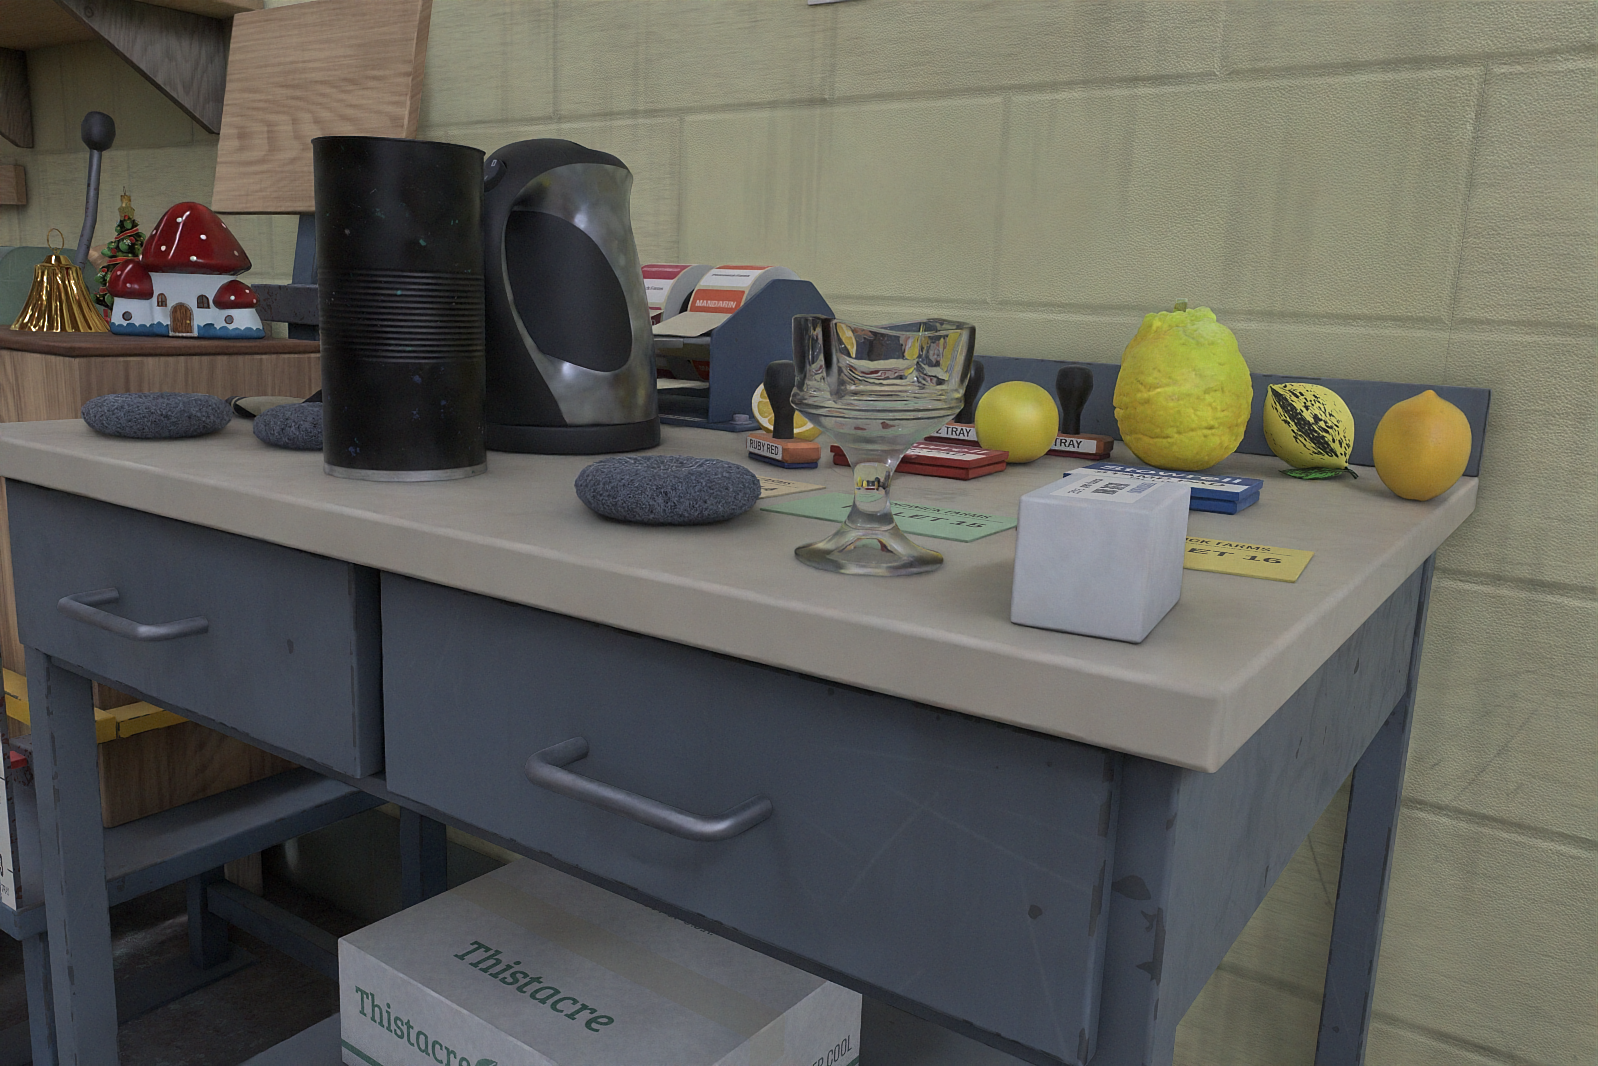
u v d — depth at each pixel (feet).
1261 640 1.504
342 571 2.253
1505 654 3.274
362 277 2.348
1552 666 3.216
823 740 1.678
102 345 3.768
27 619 3.017
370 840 6.349
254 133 5.127
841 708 1.654
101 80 6.834
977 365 3.398
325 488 2.316
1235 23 3.444
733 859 1.802
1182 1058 3.955
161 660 2.672
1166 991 1.528
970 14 3.886
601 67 4.775
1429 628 3.371
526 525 2.038
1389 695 2.943
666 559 1.823
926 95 4.010
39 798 3.207
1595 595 3.140
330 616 2.293
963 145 3.957
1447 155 3.192
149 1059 5.279
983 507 2.403
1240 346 3.552
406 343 2.378
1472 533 3.280
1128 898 1.496
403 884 4.899
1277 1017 3.760
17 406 3.954
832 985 3.671
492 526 2.018
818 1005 3.622
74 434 2.922
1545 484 3.169
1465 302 3.216
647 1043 3.319
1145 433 2.990
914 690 1.515
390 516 2.073
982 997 1.588
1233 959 3.814
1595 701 3.171
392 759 2.243
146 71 5.834
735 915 1.814
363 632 2.279
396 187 2.320
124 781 4.021
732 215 4.513
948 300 4.062
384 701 2.234
